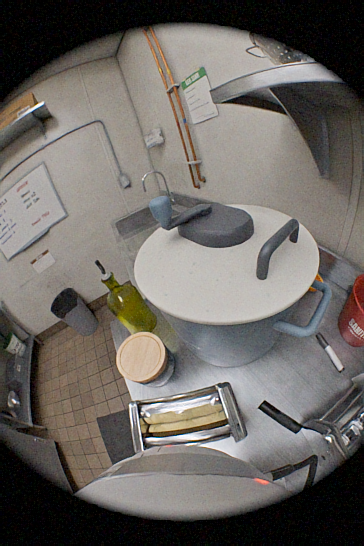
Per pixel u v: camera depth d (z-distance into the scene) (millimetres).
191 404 228
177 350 421
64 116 709
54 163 931
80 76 479
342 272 369
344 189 263
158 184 1546
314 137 208
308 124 181
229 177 685
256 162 502
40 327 1586
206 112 502
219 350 257
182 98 533
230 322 164
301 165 351
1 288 1085
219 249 236
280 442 168
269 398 261
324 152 249
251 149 479
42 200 1033
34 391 1058
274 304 160
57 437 660
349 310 256
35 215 1055
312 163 312
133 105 942
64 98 578
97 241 1543
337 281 399
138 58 401
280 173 442
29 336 1465
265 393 273
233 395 221
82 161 1067
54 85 405
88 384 1164
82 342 1573
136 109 954
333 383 214
